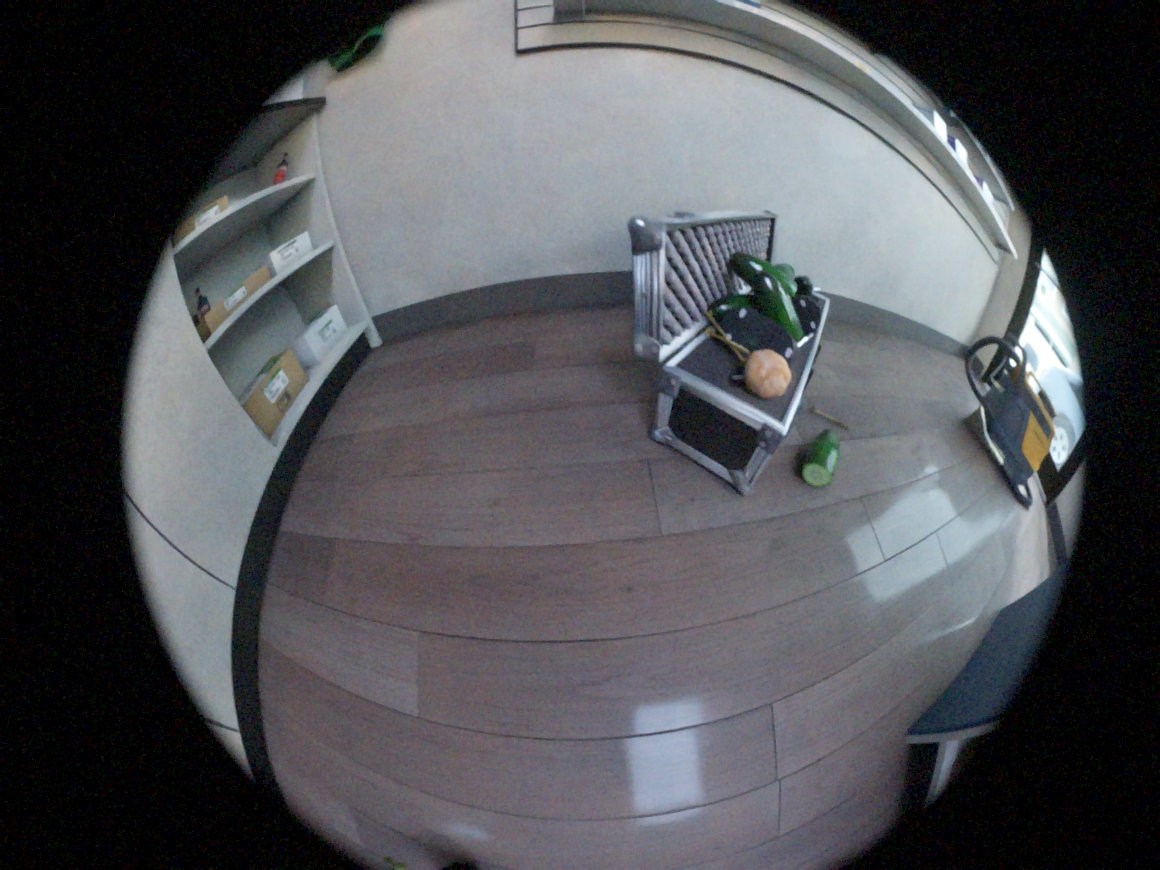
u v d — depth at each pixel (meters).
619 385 0.566
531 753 0.208
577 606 0.327
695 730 0.223
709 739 0.213
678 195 0.544
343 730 0.166
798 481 0.421
